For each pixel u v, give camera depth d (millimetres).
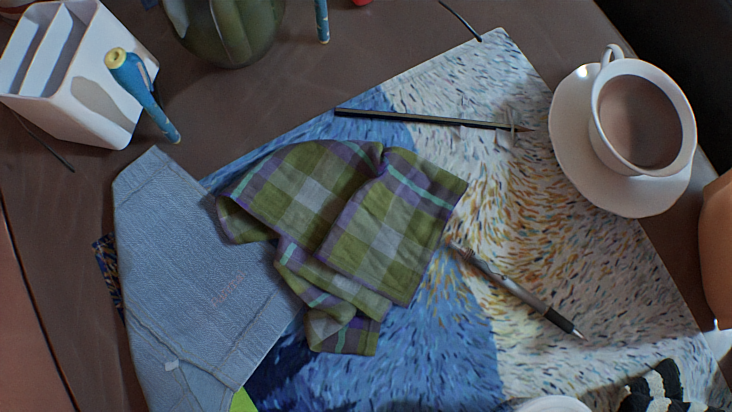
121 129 437
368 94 483
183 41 433
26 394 353
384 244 435
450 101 480
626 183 450
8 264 431
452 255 443
